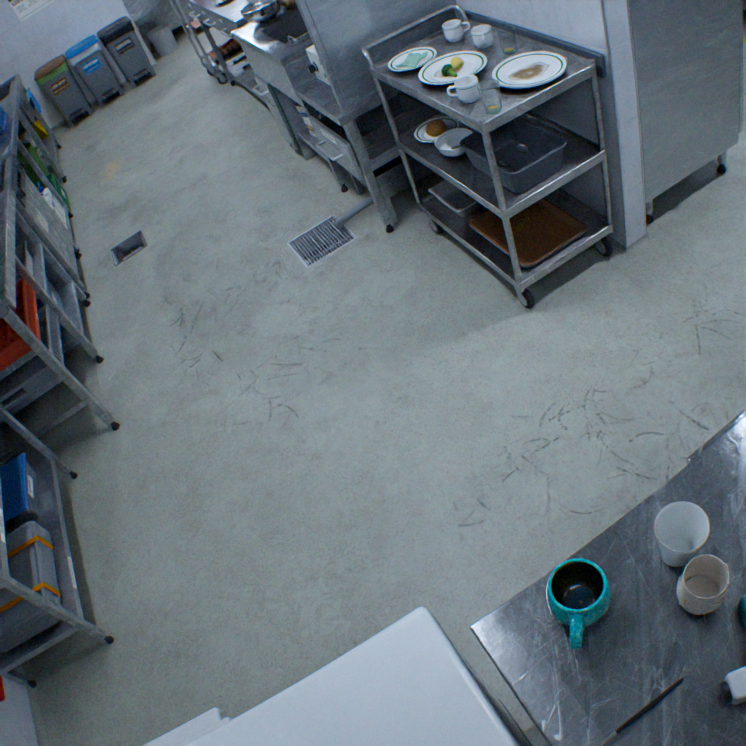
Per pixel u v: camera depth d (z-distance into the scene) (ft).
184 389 9.545
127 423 9.479
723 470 3.279
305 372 8.947
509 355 7.988
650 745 2.531
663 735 2.539
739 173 8.724
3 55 18.707
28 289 9.180
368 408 8.174
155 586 7.419
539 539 6.336
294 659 6.309
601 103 7.034
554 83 6.539
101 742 6.220
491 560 6.362
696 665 2.694
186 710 6.245
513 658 3.039
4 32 18.279
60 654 7.148
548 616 3.121
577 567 3.074
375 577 6.650
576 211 8.556
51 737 6.400
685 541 3.090
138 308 11.389
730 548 2.996
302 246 10.919
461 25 7.848
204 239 12.152
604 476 6.533
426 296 9.146
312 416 8.388
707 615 2.828
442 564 6.508
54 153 17.309
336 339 9.171
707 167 9.024
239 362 9.527
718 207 8.427
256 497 7.827
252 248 11.389
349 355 8.884
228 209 12.596
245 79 15.402
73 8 18.960
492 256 8.505
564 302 8.248
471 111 6.651
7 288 7.597
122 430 9.416
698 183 8.864
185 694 6.374
